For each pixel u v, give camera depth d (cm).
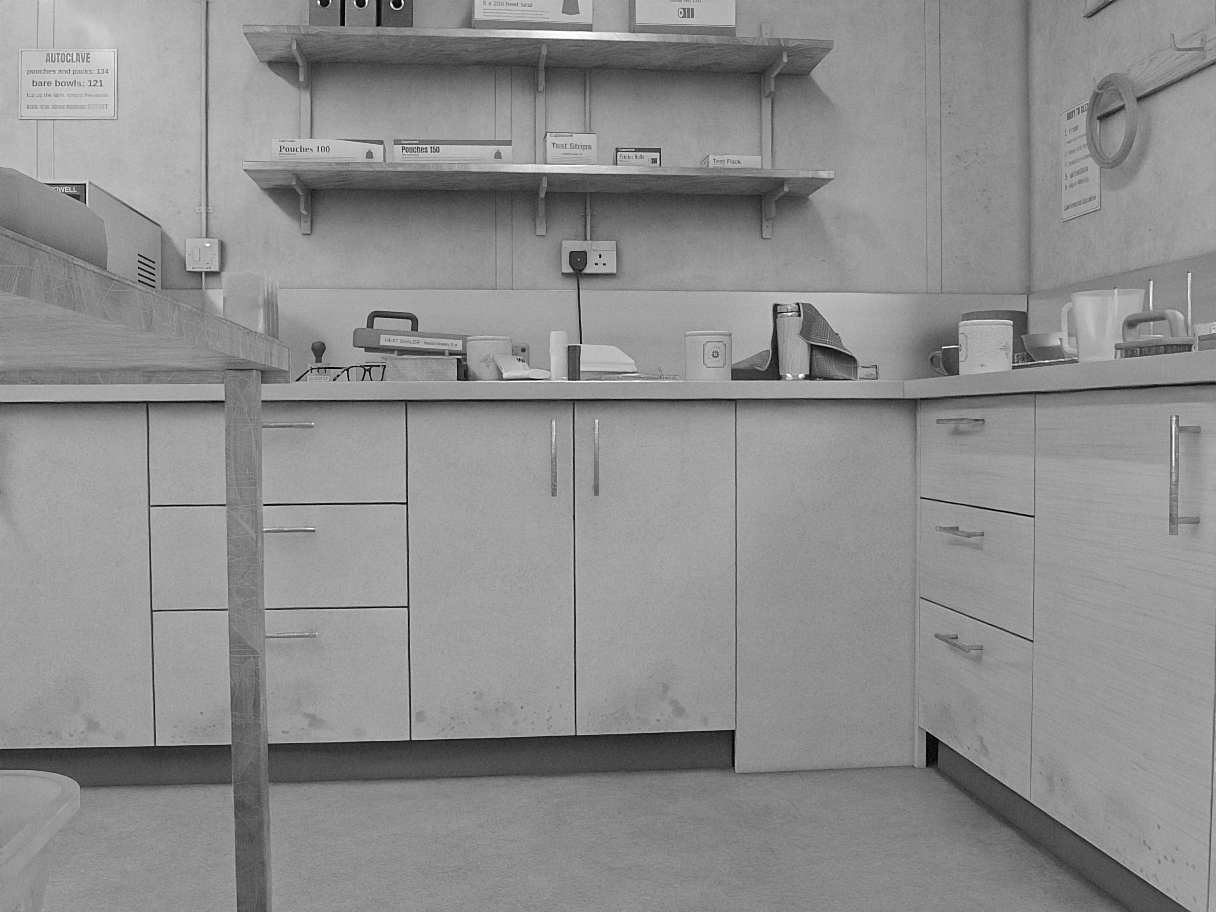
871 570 277.0
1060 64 321.9
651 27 306.9
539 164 301.2
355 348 321.7
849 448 275.5
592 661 270.5
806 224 335.4
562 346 269.5
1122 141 291.1
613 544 270.2
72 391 252.1
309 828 237.5
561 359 269.2
